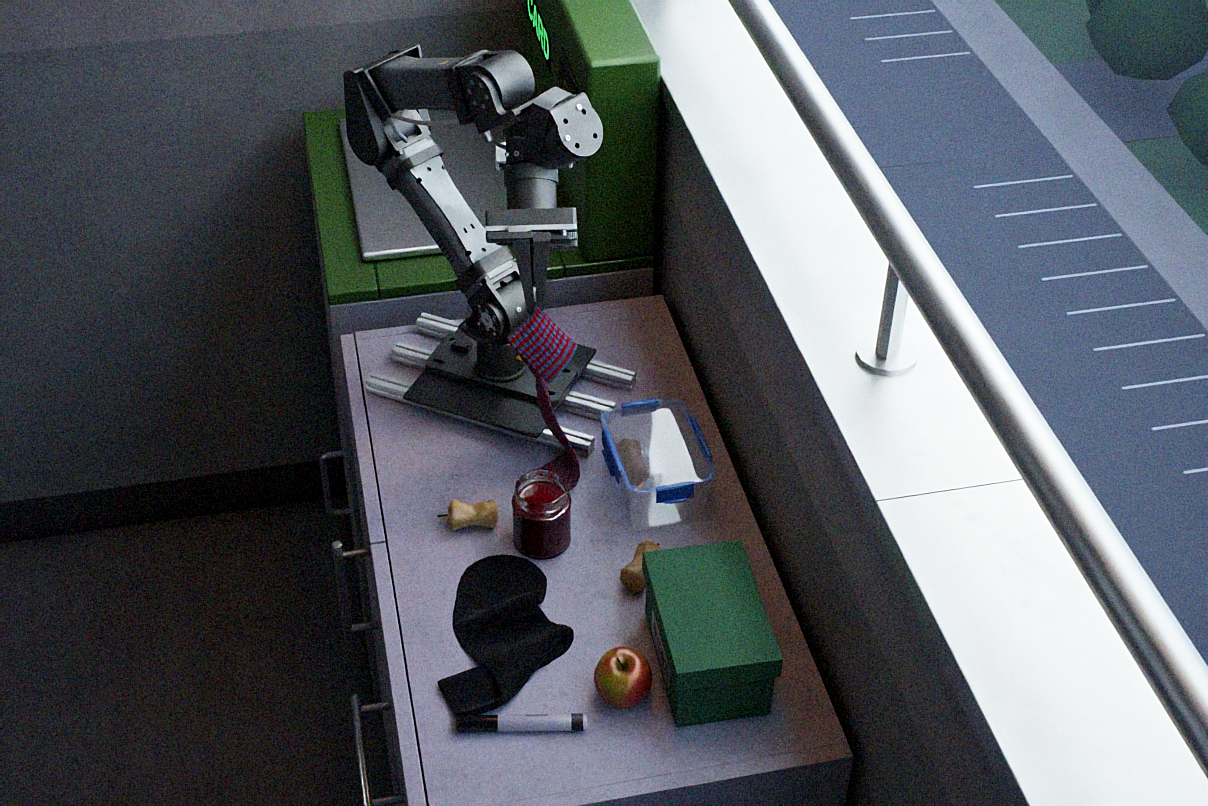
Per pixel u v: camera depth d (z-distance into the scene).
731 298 1.897
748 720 1.636
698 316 2.070
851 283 1.713
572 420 1.999
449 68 1.763
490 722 1.610
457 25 2.550
